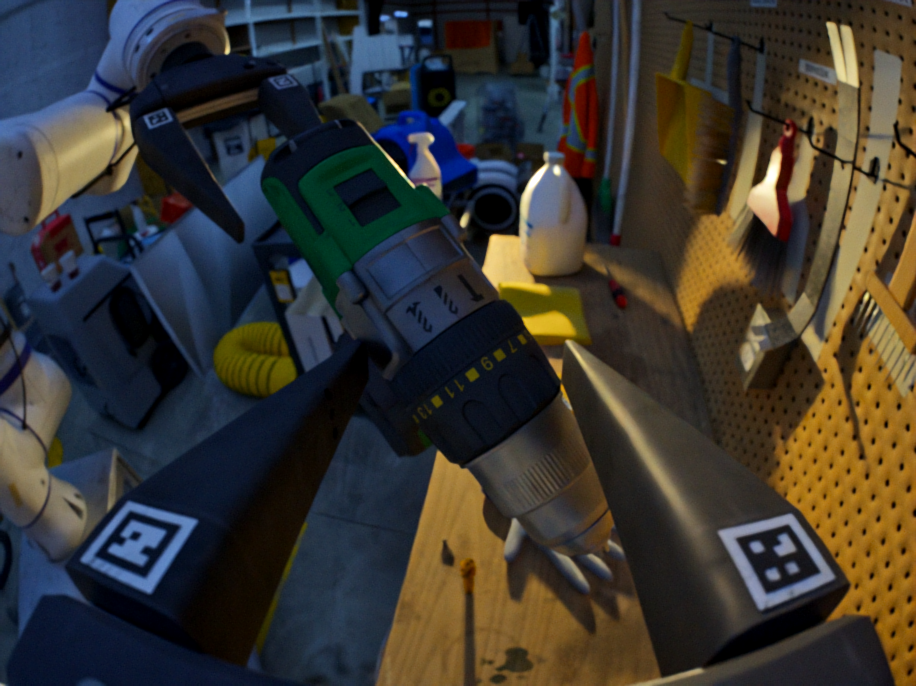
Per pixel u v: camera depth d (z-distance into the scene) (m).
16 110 2.049
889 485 0.215
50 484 0.532
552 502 0.143
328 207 0.148
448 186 2.243
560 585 0.514
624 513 0.087
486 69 11.156
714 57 0.615
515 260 1.132
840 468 0.306
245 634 0.059
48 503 0.505
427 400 0.147
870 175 0.249
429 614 0.496
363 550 1.398
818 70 0.296
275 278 1.340
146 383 1.829
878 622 0.156
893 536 0.187
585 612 0.479
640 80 1.253
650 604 0.065
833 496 0.307
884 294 0.229
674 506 0.067
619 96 1.663
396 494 1.573
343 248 0.147
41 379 0.560
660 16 0.895
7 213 0.190
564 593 0.505
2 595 0.887
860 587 0.208
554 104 7.101
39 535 0.473
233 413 1.900
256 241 1.328
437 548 0.571
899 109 0.171
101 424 1.835
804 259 0.419
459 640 0.465
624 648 0.430
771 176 0.423
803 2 0.262
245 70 0.255
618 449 0.096
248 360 1.882
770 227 0.437
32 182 0.186
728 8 0.486
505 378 0.142
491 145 3.822
